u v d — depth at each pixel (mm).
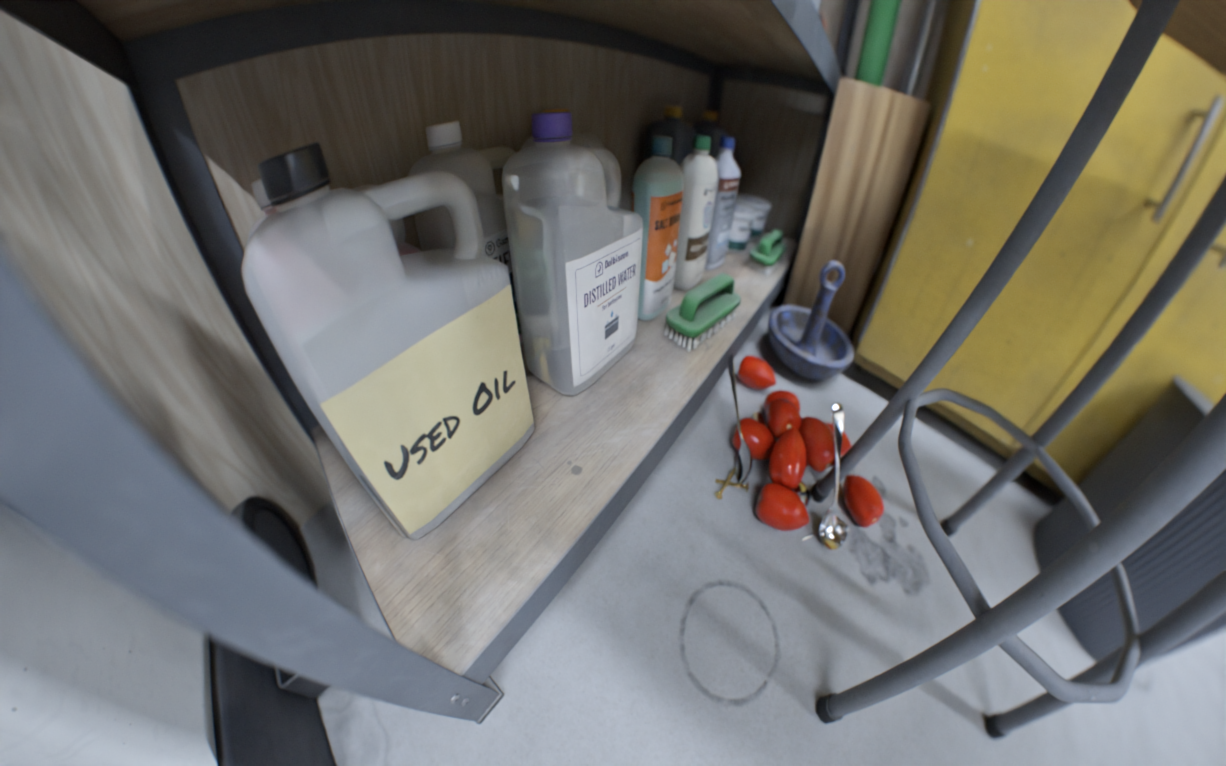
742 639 340
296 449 354
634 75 593
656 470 501
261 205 189
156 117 119
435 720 267
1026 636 280
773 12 305
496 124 425
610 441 377
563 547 292
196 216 179
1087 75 165
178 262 178
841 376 677
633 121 656
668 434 405
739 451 497
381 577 254
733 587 382
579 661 324
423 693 174
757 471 502
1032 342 362
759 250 709
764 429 490
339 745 228
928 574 370
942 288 449
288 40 181
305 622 91
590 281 345
